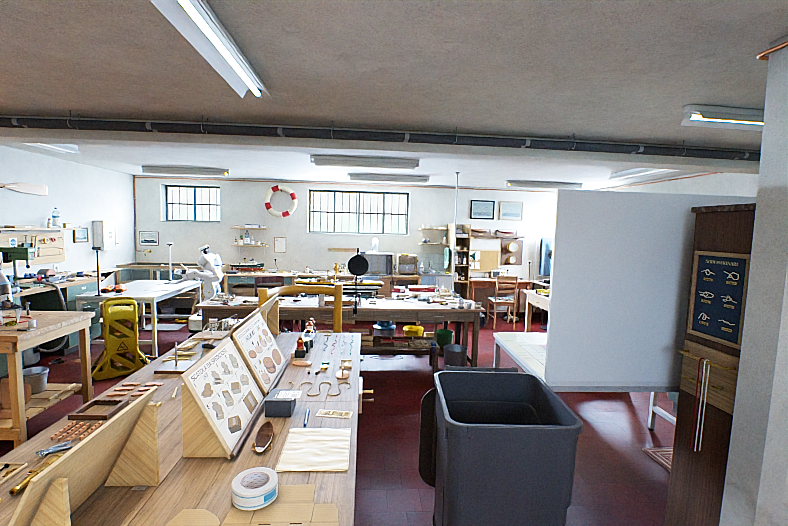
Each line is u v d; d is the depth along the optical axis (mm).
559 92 2228
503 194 7211
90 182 5630
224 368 1587
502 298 6738
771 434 1547
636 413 3557
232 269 6686
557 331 2130
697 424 1841
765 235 1573
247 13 1480
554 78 2028
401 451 2861
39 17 1520
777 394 1533
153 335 4588
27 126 2884
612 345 2149
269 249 6978
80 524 1026
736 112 2357
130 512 1079
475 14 1447
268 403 1653
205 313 4033
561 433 1494
